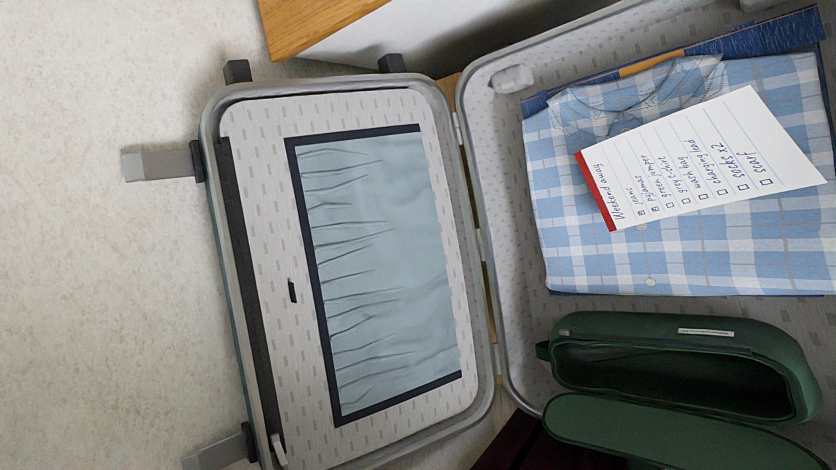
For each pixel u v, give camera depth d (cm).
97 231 44.1
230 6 59.1
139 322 45.3
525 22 59.0
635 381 47.9
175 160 47.9
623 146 44.4
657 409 41.4
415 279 54.4
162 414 45.2
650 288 45.6
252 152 50.0
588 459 51.3
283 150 51.1
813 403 36.2
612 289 48.3
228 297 48.4
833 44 37.8
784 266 37.4
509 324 56.0
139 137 48.3
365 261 52.6
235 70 49.7
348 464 50.3
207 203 52.3
